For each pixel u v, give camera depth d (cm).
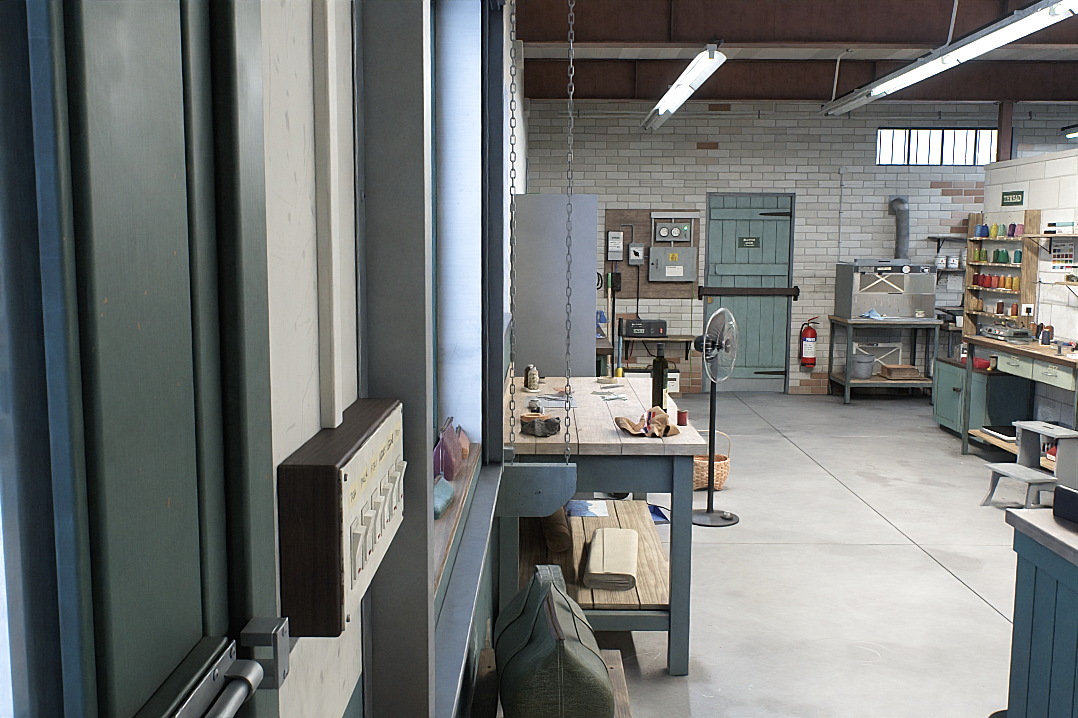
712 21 577.2
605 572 381.8
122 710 44.8
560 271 527.9
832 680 359.0
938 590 452.5
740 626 409.0
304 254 77.1
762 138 1006.4
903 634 401.5
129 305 45.2
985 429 726.5
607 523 471.0
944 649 386.9
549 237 525.9
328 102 79.7
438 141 282.8
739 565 486.0
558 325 531.4
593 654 226.4
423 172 100.2
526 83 806.6
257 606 60.1
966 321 836.7
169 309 50.0
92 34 41.4
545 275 528.3
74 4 40.3
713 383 555.8
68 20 40.4
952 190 1010.8
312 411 80.1
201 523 55.0
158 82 48.4
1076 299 683.5
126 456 45.0
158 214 48.5
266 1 66.2
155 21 48.0
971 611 427.0
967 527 552.9
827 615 421.5
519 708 212.5
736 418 889.9
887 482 655.6
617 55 784.5
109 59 43.0
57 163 40.0
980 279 813.1
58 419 41.1
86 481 42.5
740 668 368.7
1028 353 632.8
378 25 98.6
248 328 58.0
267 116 66.7
